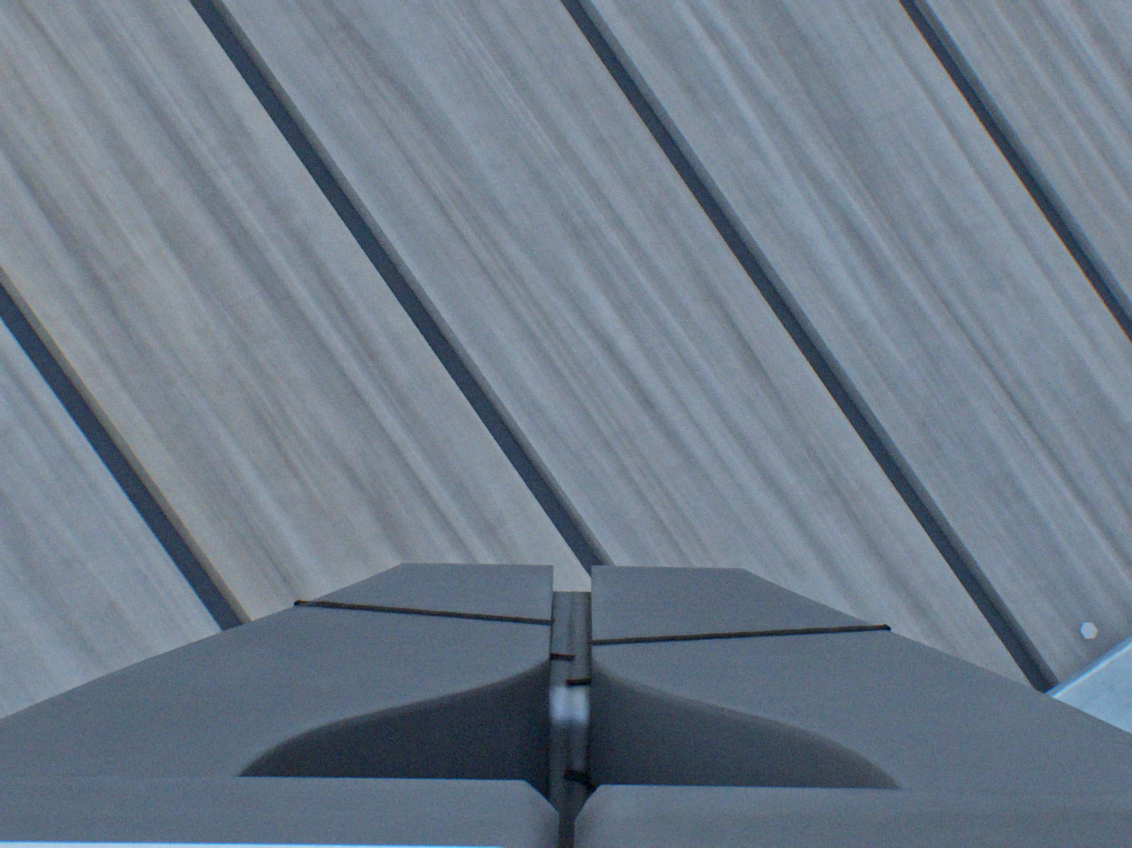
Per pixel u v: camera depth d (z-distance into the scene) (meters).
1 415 1.006
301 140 1.071
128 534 1.014
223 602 1.027
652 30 1.126
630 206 1.108
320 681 0.141
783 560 1.102
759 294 1.120
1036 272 1.167
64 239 1.026
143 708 0.136
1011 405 1.151
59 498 1.007
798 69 1.146
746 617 0.154
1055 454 1.153
